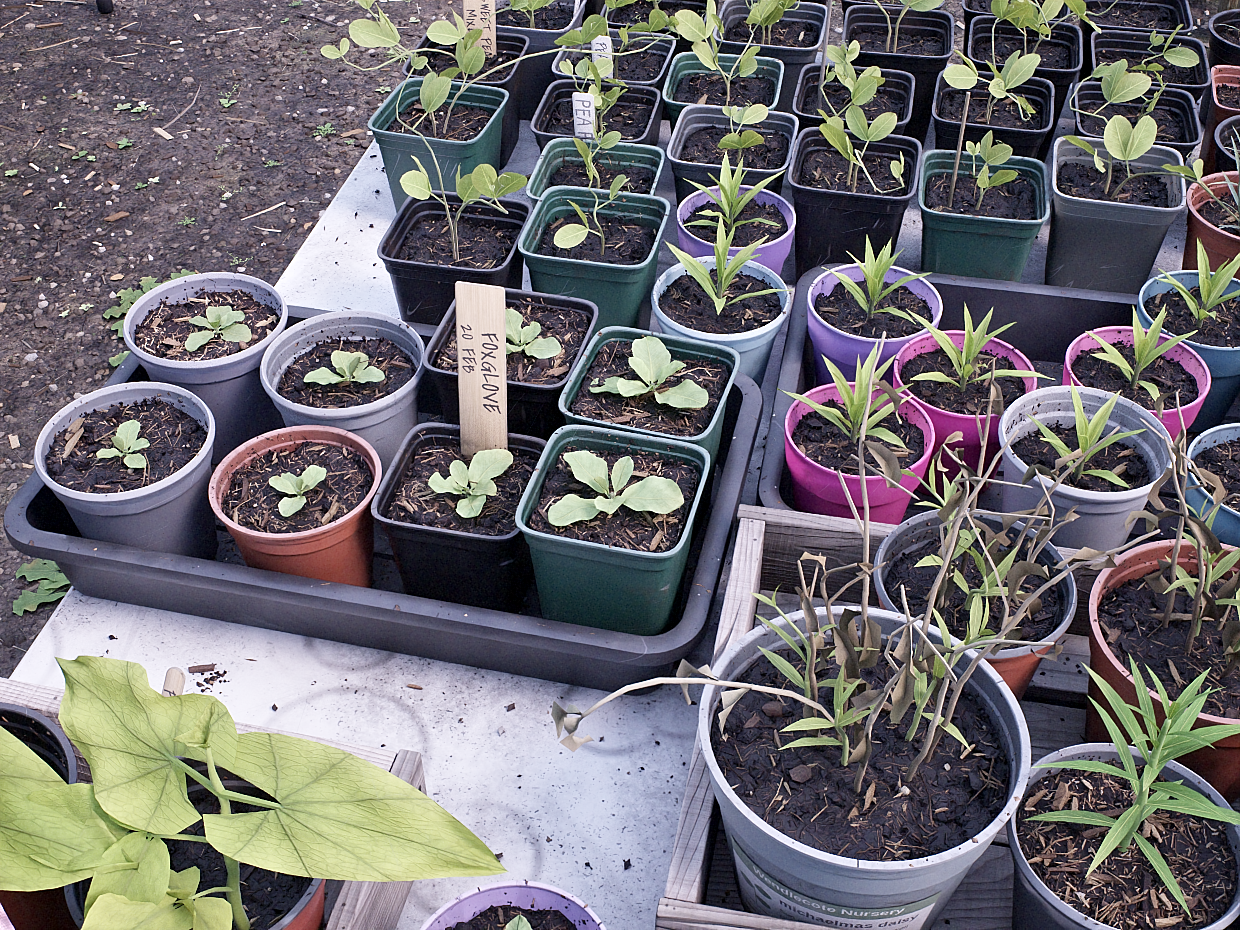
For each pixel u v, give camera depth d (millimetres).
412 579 761
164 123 2725
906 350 846
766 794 568
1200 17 3057
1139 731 547
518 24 1190
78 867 494
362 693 751
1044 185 975
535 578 729
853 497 770
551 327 832
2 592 1823
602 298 906
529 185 975
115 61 2917
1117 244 966
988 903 636
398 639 758
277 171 2595
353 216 1096
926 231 967
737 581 712
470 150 1020
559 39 999
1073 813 573
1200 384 831
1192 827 582
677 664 765
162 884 505
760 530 739
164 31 3017
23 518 766
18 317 2262
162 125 2719
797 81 1138
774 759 579
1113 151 964
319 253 1058
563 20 1185
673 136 1016
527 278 1033
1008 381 835
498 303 730
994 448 822
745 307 908
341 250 1061
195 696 511
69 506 747
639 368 782
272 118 2738
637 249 933
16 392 2125
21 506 773
